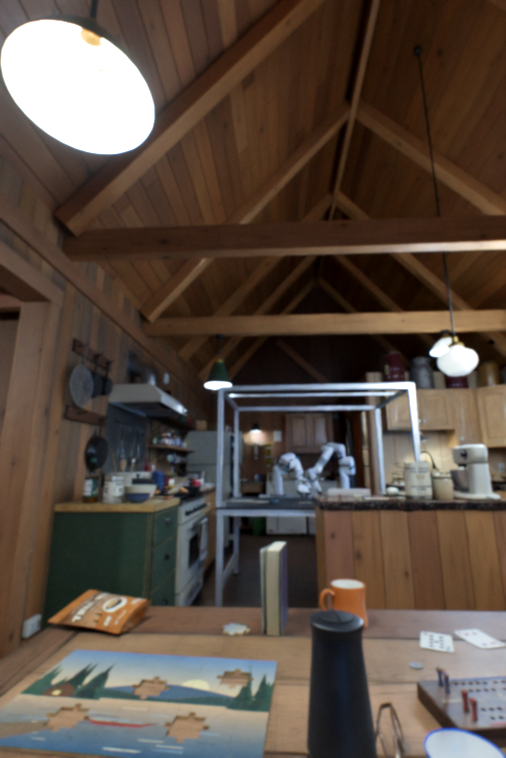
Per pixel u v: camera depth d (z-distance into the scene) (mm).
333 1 3173
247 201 4146
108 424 3175
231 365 7963
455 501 2384
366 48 3706
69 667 720
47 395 2321
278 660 756
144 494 2438
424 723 567
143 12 2069
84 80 891
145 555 2315
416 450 3215
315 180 5209
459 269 4997
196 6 2280
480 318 3868
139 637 861
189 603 3107
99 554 2331
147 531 2346
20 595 2055
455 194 4258
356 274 6961
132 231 2536
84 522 2379
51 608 2276
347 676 414
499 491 4502
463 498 2482
